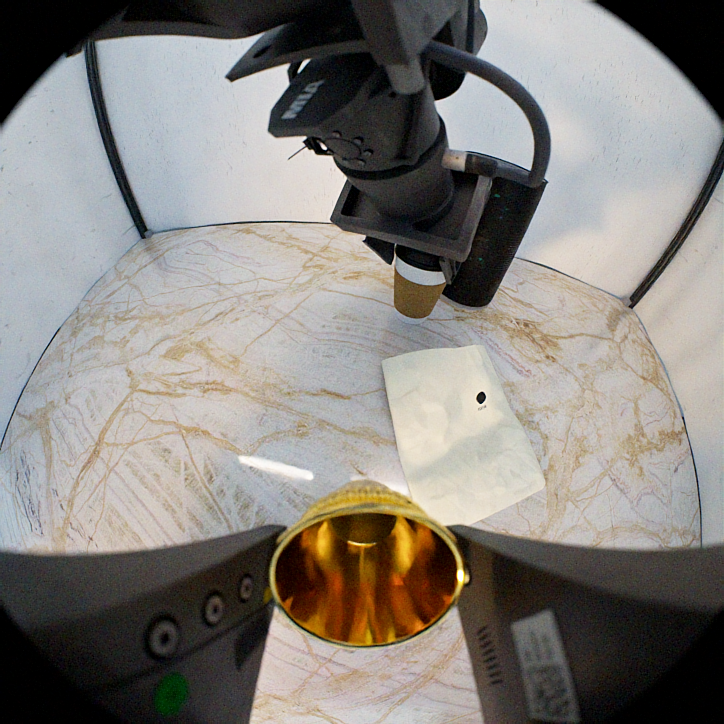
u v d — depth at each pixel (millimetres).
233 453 211
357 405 247
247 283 346
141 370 253
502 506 185
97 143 202
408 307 279
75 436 188
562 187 291
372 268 374
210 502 183
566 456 218
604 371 289
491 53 137
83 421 202
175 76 162
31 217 139
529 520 182
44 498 127
